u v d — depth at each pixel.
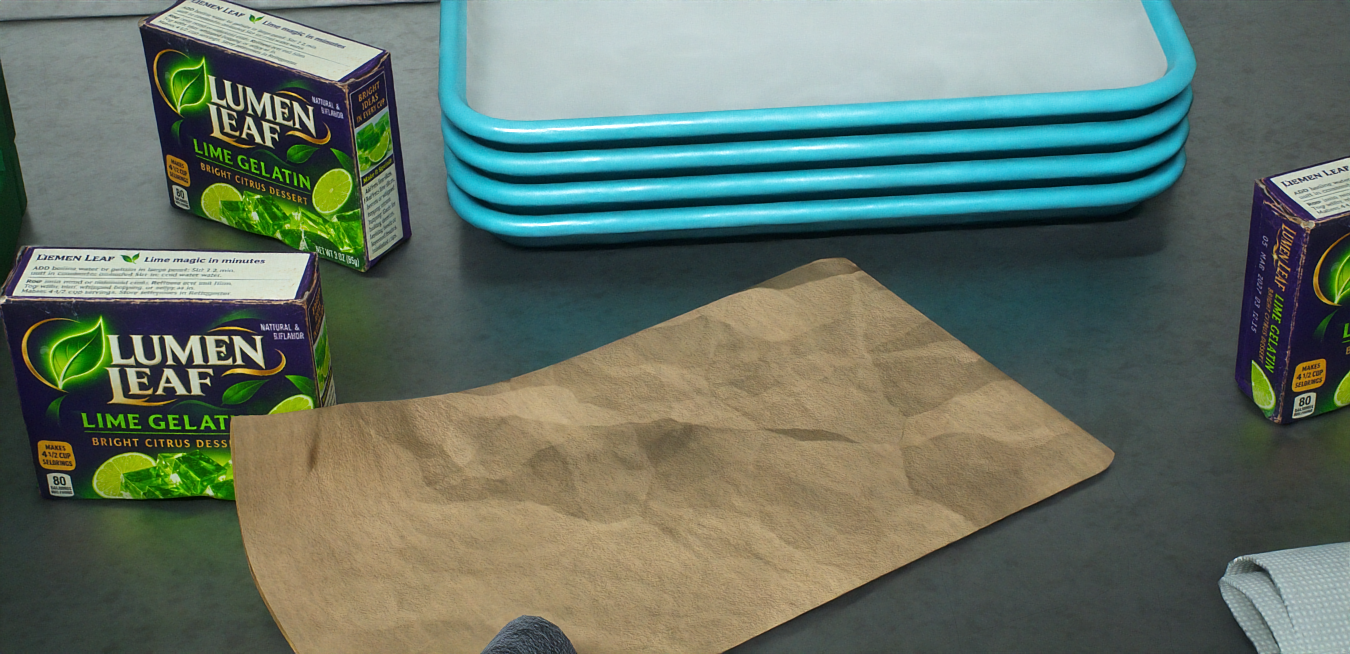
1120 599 0.719
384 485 0.758
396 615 0.720
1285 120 0.929
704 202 0.860
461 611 0.721
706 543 0.742
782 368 0.812
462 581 0.731
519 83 0.886
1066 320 0.831
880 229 0.878
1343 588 0.687
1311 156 0.908
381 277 0.863
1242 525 0.744
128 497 0.766
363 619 0.719
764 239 0.875
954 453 0.773
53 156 0.934
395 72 0.978
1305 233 0.742
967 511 0.749
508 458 0.777
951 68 0.886
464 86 0.862
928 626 0.712
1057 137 0.844
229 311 0.725
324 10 1.021
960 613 0.716
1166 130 0.852
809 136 0.849
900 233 0.876
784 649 0.706
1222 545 0.737
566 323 0.838
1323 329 0.765
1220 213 0.880
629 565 0.735
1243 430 0.781
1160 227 0.874
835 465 0.770
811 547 0.739
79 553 0.749
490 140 0.837
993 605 0.718
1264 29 0.985
